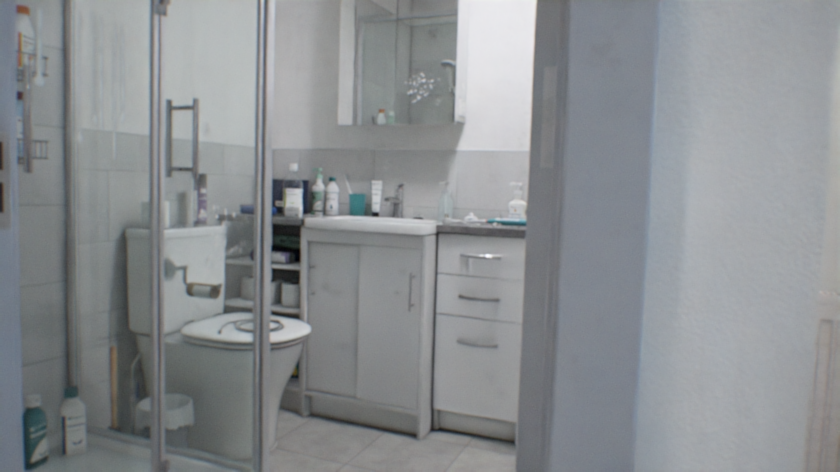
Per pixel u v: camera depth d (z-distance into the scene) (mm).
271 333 2102
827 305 1315
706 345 459
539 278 625
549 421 508
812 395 1335
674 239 464
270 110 1683
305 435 2377
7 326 918
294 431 2412
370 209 2821
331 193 2786
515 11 2529
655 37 447
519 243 2271
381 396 2416
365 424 2502
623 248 464
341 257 2461
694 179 456
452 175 2662
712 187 452
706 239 456
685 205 460
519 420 641
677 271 464
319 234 2480
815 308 431
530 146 621
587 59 466
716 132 449
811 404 1336
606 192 467
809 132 426
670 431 473
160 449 1388
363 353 2436
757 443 450
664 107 461
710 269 456
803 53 425
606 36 460
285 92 2973
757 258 443
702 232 456
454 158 2654
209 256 1507
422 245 2312
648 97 451
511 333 2301
